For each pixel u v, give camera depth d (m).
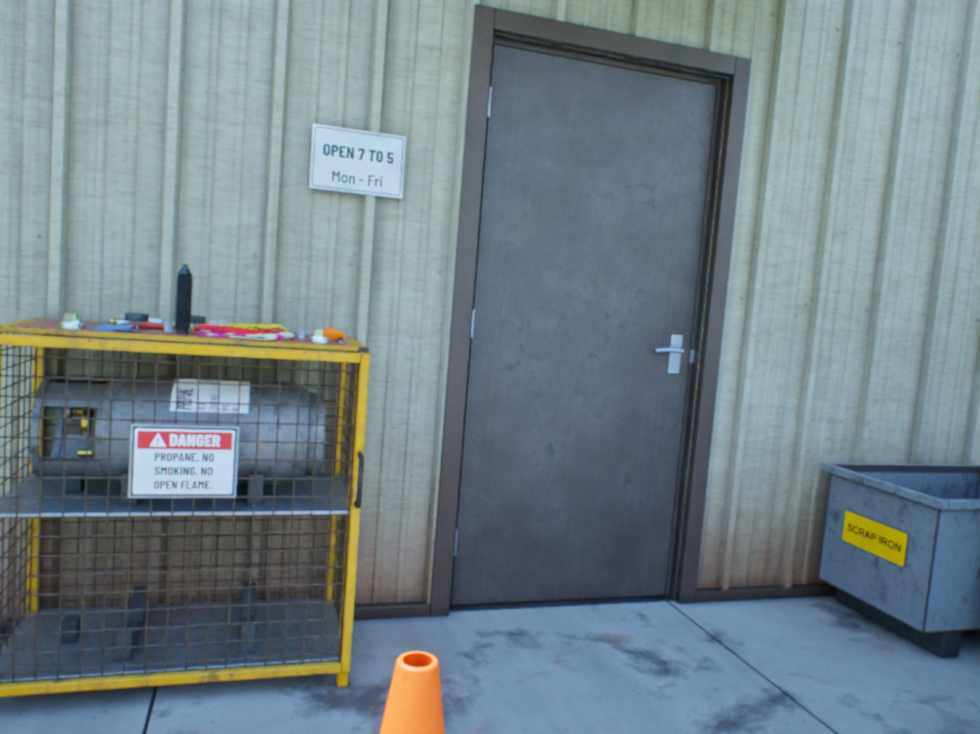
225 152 2.360
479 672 2.313
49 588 2.320
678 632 2.719
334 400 2.542
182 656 2.090
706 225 2.921
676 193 2.869
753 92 2.881
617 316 2.852
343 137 2.427
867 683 2.441
